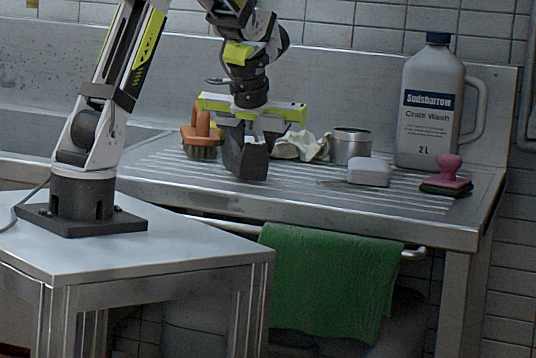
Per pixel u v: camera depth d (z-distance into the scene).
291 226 1.907
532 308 2.399
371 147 2.311
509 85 2.361
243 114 2.053
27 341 2.237
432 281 2.474
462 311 1.866
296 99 2.534
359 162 2.132
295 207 1.948
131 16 1.835
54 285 1.504
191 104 2.629
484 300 2.379
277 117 2.037
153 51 1.796
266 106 2.046
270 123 2.049
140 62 1.774
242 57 1.992
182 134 2.315
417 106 2.277
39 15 2.783
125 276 1.560
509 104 2.364
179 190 2.026
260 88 2.028
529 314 2.402
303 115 2.024
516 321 2.414
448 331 1.877
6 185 2.217
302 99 2.529
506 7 2.372
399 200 2.012
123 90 1.761
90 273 1.531
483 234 1.891
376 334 1.845
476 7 2.394
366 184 2.116
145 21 1.784
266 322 1.701
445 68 2.254
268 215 1.968
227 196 1.993
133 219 1.753
